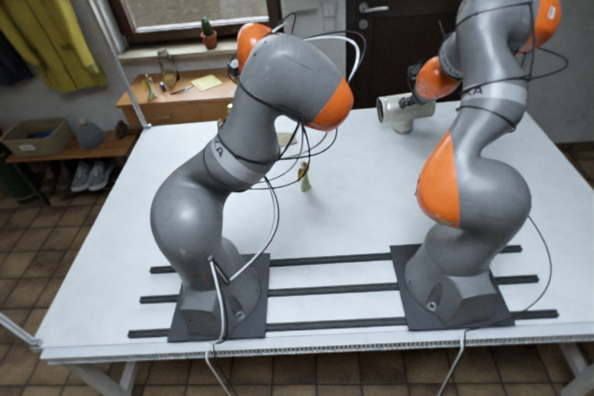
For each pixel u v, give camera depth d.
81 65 2.138
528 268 1.117
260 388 1.653
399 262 1.144
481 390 1.566
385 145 1.617
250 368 1.720
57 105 2.442
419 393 1.580
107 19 2.071
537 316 0.989
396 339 1.001
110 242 1.352
